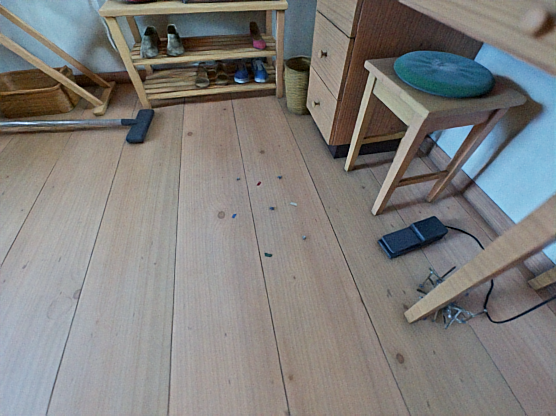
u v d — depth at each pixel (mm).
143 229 895
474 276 468
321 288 769
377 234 900
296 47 1680
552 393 602
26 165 1099
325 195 1016
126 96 1504
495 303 746
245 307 729
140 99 1350
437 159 1131
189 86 1449
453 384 616
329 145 1190
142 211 947
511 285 783
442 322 710
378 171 1113
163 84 1461
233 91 1432
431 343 675
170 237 876
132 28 1364
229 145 1212
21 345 653
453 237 896
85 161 1123
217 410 577
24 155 1142
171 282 772
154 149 1184
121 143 1210
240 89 1433
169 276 785
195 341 669
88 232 882
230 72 1582
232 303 736
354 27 740
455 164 844
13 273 780
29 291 745
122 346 657
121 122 1241
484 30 376
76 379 609
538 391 606
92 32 1389
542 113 731
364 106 870
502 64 817
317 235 893
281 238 882
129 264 808
